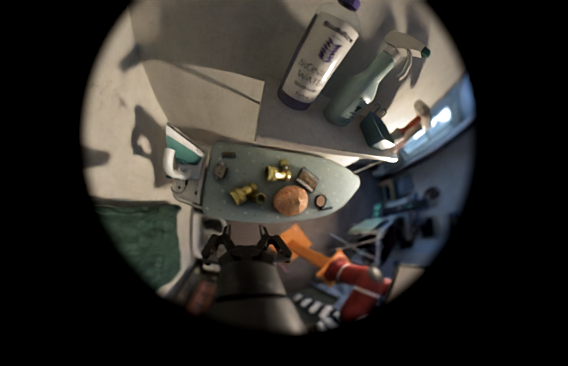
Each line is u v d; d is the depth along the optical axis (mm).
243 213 365
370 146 265
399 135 259
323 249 929
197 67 221
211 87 287
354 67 225
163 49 135
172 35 117
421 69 129
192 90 282
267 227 986
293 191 399
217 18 125
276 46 204
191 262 344
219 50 196
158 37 99
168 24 87
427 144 922
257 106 367
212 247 92
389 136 281
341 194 549
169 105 315
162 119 343
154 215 171
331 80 274
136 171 175
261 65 246
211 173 404
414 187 1109
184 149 280
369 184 1836
